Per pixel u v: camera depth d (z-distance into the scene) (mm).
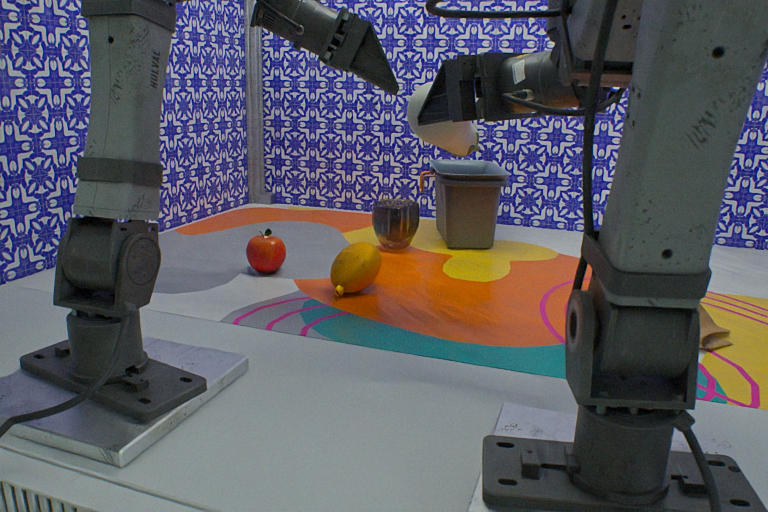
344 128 1410
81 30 960
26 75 874
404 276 960
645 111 334
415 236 1214
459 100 658
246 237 1175
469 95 665
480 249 1130
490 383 621
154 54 541
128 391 533
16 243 891
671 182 351
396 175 1396
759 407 577
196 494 440
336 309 813
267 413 554
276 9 781
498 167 1180
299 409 563
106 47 532
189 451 492
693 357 395
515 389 610
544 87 621
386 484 459
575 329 434
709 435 530
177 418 527
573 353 420
